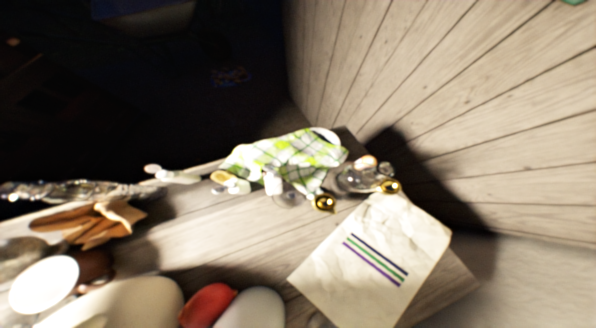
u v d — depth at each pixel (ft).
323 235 1.085
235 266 0.997
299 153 1.105
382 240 1.075
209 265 0.996
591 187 0.863
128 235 1.059
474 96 1.105
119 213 0.960
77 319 0.598
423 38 1.195
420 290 0.966
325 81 2.775
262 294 0.865
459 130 1.295
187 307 0.748
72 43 6.381
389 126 1.964
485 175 1.298
